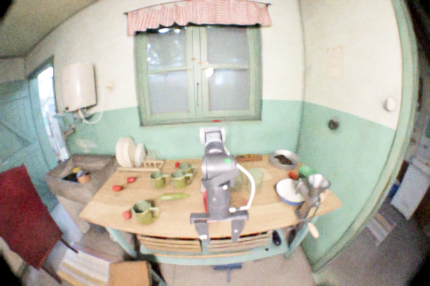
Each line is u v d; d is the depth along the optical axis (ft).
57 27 1.950
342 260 2.107
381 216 2.693
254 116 3.797
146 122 3.677
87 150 3.641
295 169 3.050
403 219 1.778
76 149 3.600
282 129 3.755
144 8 2.309
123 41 2.687
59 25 1.948
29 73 2.200
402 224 1.643
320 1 1.746
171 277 2.512
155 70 3.237
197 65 3.263
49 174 2.348
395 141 0.954
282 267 2.625
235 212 1.086
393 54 0.726
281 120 3.663
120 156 2.922
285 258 2.876
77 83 2.238
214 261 2.688
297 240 2.519
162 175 2.581
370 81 1.331
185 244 2.936
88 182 2.346
